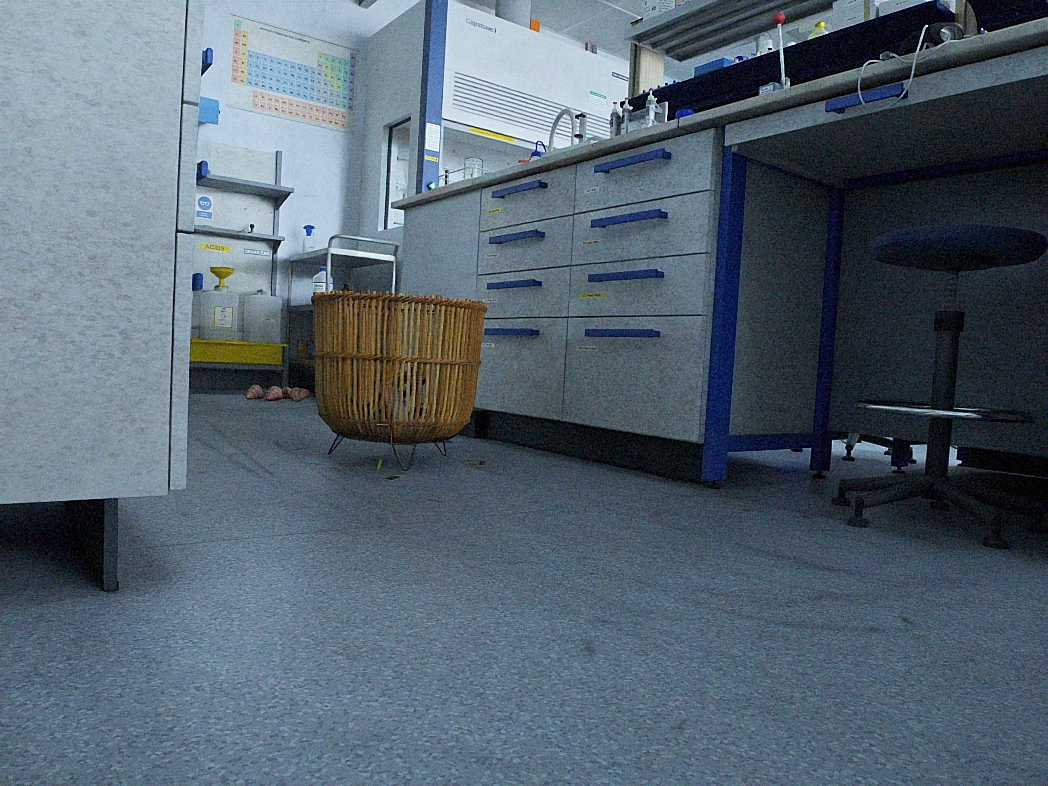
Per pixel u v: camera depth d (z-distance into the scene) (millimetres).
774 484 1964
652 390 1930
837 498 1702
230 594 872
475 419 2659
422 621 823
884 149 1719
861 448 3074
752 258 1899
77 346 812
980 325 1777
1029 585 1089
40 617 759
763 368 1962
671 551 1197
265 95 4646
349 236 4237
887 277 1966
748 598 969
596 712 630
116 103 814
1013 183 1716
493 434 2645
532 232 2281
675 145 1872
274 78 4669
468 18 4463
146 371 856
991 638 853
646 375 1948
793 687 698
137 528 1145
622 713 630
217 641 732
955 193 1824
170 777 495
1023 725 634
